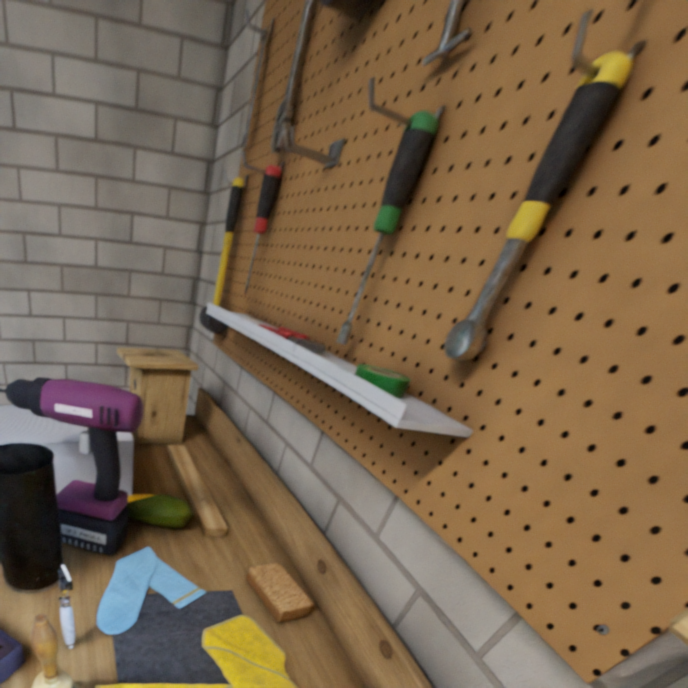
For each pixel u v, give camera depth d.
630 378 0.231
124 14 0.745
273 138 0.590
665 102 0.189
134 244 1.093
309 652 0.579
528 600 0.319
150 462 0.961
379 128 0.405
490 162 0.295
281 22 0.559
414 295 0.399
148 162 0.954
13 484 0.465
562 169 0.230
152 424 1.007
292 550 0.720
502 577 0.342
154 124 0.898
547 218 0.263
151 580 0.646
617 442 0.244
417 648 0.481
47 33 0.747
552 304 0.271
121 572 0.652
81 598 0.604
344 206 0.484
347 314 0.512
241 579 0.679
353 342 0.508
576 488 0.274
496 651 0.373
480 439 0.349
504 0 0.258
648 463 0.228
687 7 0.173
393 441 0.462
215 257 1.030
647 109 0.197
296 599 0.615
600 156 0.224
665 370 0.213
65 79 0.808
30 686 0.487
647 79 0.194
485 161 0.299
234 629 0.586
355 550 0.590
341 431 0.560
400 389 0.391
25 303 1.154
